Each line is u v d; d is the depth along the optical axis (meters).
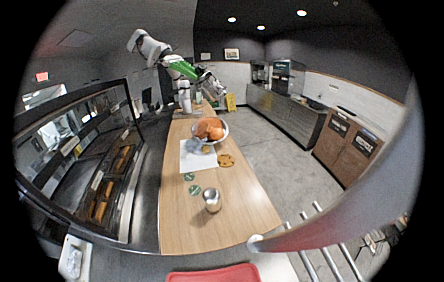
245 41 2.510
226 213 0.356
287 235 0.103
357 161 0.697
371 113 0.562
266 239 0.163
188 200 0.402
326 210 0.056
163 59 0.285
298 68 1.625
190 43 2.265
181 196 0.415
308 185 1.183
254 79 3.134
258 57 2.908
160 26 1.415
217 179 0.492
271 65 2.808
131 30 1.090
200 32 2.113
